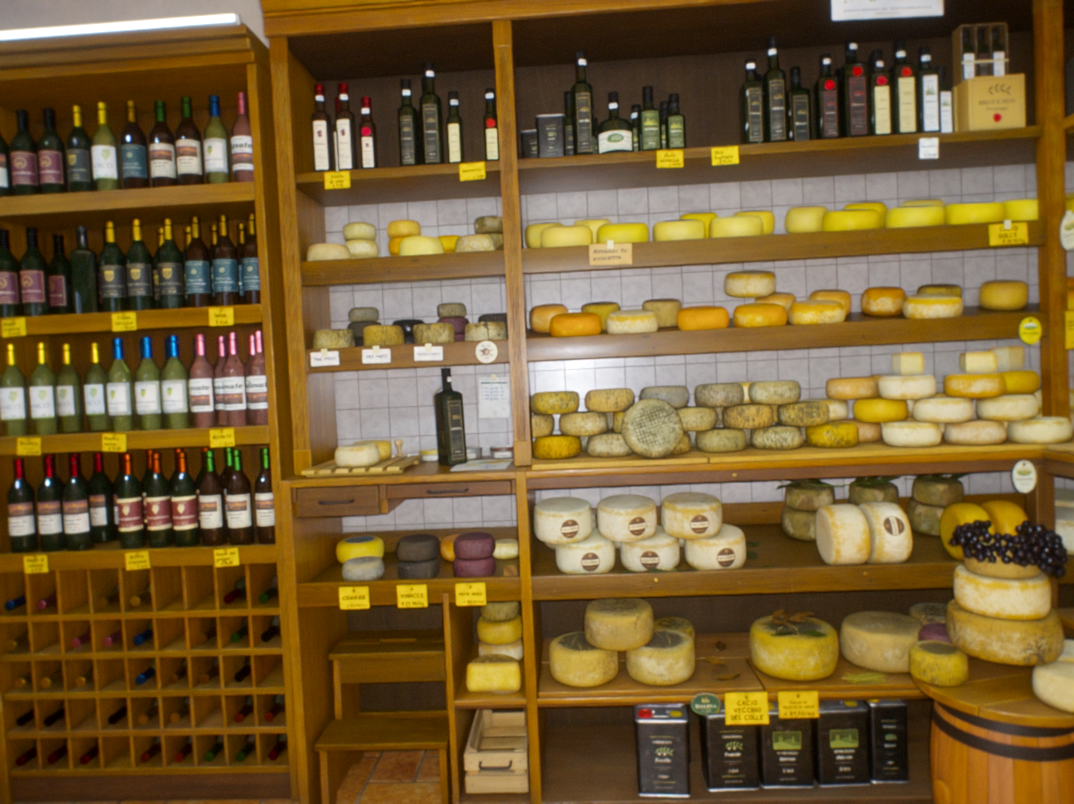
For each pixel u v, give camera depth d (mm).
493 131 2174
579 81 2162
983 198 2375
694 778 2152
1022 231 2065
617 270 2446
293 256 2170
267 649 2236
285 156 2160
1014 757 1648
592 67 2425
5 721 2290
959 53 2133
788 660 2054
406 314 2490
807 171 2322
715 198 2420
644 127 2146
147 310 2204
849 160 2217
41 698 2281
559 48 2308
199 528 2316
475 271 2156
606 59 2406
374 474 2120
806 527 2247
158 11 2509
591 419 2129
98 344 2453
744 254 2112
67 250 2542
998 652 1684
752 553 2182
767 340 2118
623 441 2128
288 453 2271
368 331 2217
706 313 2146
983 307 2318
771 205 2411
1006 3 2151
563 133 2164
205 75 2224
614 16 2116
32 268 2279
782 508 2432
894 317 2262
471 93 2449
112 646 2317
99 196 2197
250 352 2415
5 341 2361
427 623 2527
